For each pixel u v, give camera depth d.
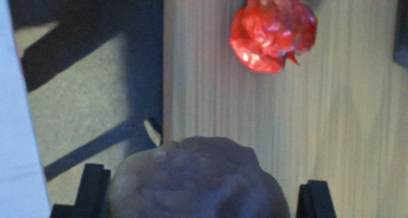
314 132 0.621
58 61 1.325
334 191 0.633
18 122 0.547
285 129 0.616
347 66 0.616
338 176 0.631
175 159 0.275
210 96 0.600
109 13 1.326
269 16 0.556
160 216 0.265
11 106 0.544
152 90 1.363
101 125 1.358
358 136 0.628
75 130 1.351
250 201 0.282
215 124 0.605
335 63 0.614
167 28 0.600
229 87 0.602
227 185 0.275
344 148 0.628
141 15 1.337
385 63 0.622
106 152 1.368
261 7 0.560
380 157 0.635
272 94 0.609
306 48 0.575
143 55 1.349
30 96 1.326
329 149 0.626
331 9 0.605
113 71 1.345
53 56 1.322
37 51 1.315
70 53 1.326
